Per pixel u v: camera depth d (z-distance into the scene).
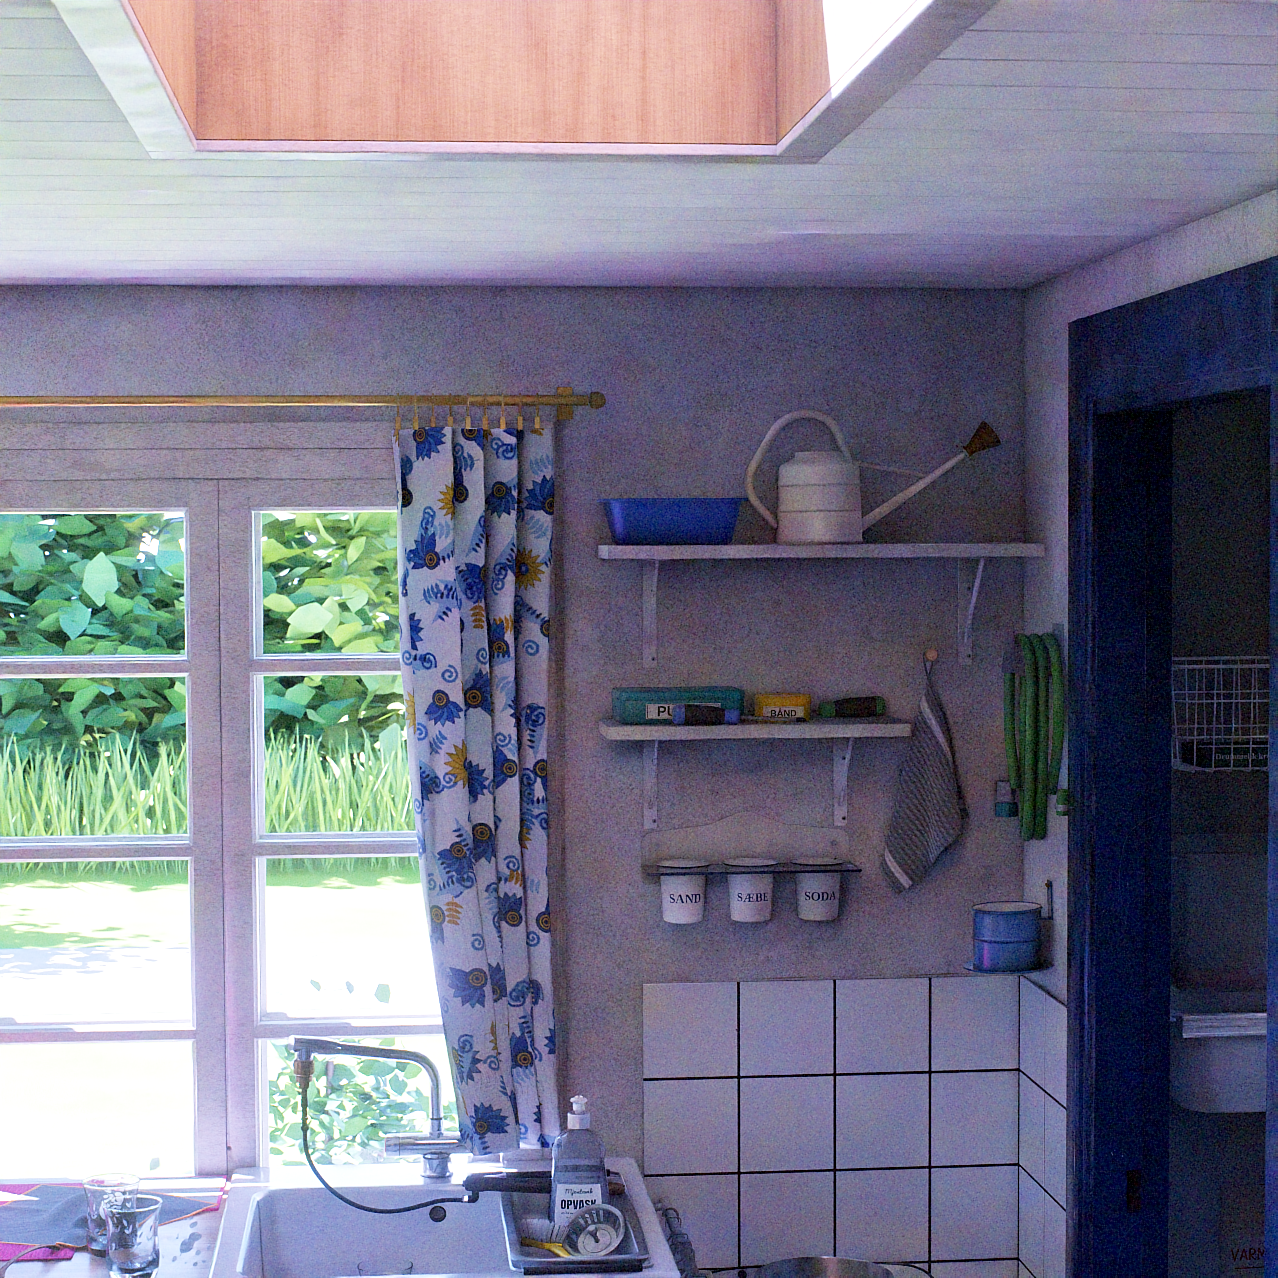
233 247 3.414
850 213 3.093
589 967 4.023
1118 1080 3.633
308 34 2.498
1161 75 2.169
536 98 2.522
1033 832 3.829
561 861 4.000
